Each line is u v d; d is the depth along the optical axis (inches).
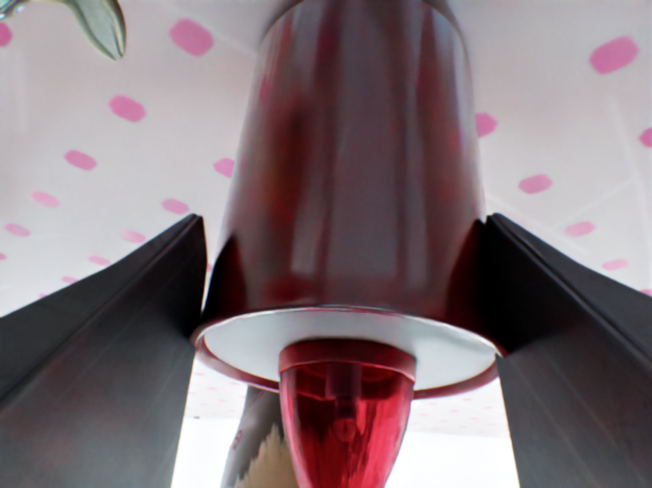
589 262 9.17
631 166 6.79
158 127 6.74
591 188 7.26
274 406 10.72
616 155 6.61
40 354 2.15
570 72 5.50
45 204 8.68
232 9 5.10
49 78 6.10
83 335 2.37
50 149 7.32
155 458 3.20
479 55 5.38
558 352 2.81
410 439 26.70
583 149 6.56
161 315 3.25
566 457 2.75
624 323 2.34
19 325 2.39
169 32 5.39
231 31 5.33
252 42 5.43
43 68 5.97
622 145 6.44
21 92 6.34
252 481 9.37
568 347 2.70
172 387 3.45
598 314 2.46
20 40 5.63
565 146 6.53
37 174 7.90
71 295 2.68
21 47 5.71
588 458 2.53
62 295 2.68
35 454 2.05
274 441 9.79
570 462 2.71
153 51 5.63
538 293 3.05
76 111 6.58
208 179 7.71
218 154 7.16
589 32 5.05
